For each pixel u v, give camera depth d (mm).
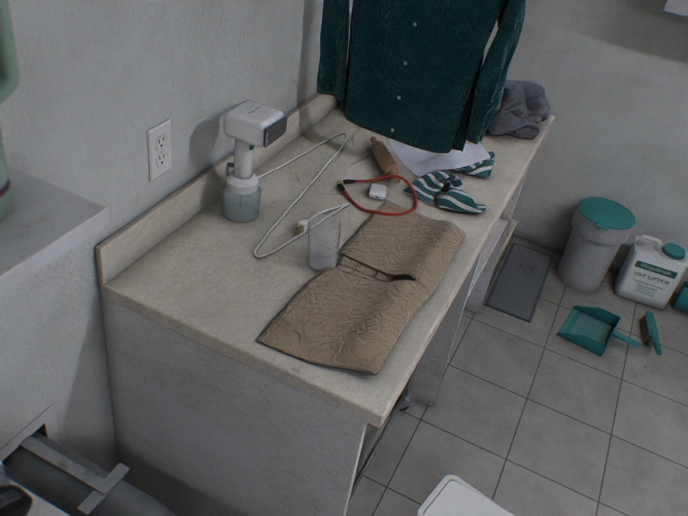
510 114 2037
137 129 1276
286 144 1874
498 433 2325
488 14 1517
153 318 1313
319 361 1232
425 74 1658
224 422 1384
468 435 2301
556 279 3086
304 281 1421
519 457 2254
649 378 2641
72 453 1313
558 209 3173
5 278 538
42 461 1276
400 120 1764
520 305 2894
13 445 1275
